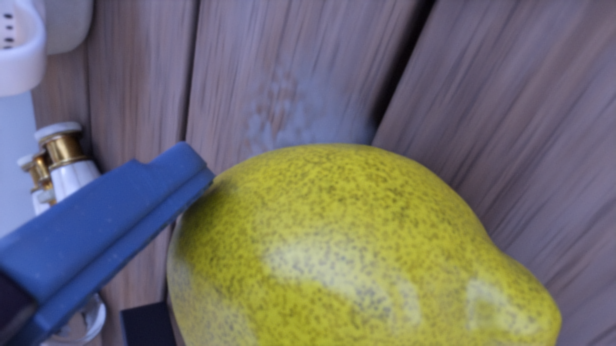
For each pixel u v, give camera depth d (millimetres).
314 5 124
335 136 135
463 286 75
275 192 82
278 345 74
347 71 125
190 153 82
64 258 54
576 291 104
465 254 77
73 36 204
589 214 96
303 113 141
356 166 83
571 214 99
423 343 72
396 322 70
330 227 74
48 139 243
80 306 57
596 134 90
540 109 96
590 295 102
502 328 73
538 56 92
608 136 89
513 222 108
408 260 72
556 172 98
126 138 229
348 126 131
